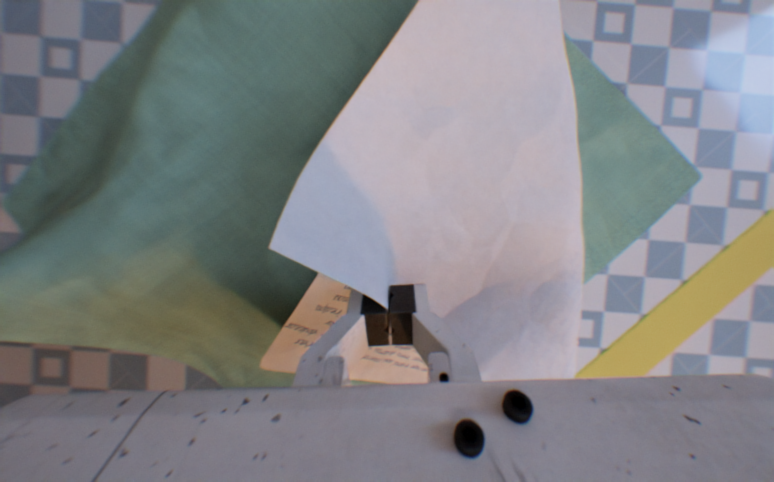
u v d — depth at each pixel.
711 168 0.188
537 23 0.114
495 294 0.138
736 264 0.190
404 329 0.103
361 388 0.068
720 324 0.192
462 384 0.068
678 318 0.191
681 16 0.184
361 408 0.063
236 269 0.134
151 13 0.180
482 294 0.137
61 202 0.171
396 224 0.124
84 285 0.121
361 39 0.147
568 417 0.060
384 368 0.160
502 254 0.136
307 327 0.126
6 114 0.181
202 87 0.143
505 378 0.139
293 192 0.091
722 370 0.193
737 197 0.189
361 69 0.150
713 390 0.063
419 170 0.122
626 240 0.188
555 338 0.147
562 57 0.123
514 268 0.138
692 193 0.188
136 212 0.127
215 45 0.141
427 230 0.128
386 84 0.110
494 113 0.119
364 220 0.112
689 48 0.185
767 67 0.186
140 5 0.180
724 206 0.189
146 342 0.157
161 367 0.189
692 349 0.193
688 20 0.184
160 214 0.130
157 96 0.138
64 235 0.120
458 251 0.132
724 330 0.192
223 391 0.069
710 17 0.184
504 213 0.131
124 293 0.127
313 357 0.084
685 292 0.191
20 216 0.180
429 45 0.108
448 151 0.122
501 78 0.115
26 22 0.179
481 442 0.054
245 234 0.137
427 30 0.106
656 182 0.187
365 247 0.107
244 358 0.177
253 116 0.150
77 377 0.188
